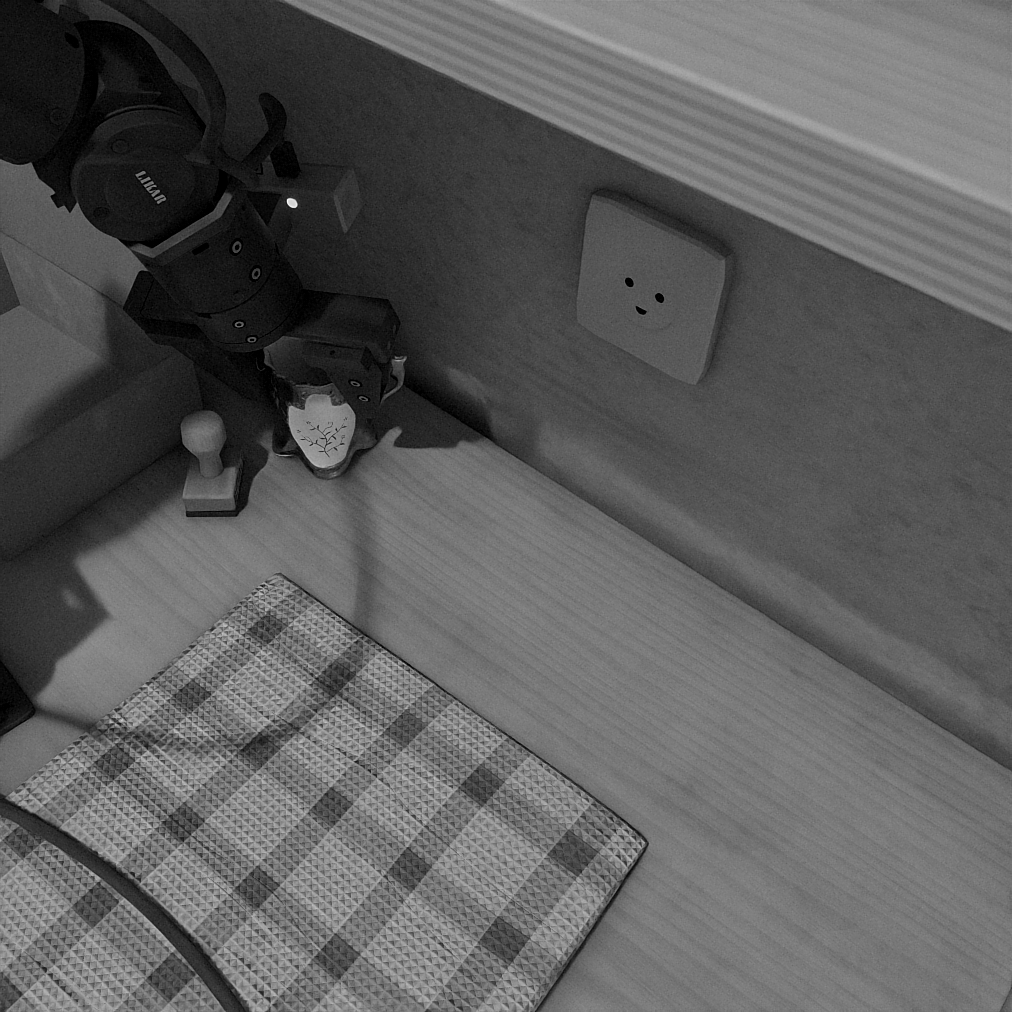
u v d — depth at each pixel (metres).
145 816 0.494
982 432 0.460
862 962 0.470
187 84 0.719
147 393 0.624
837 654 0.602
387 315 0.531
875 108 0.167
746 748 0.541
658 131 0.181
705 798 0.521
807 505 0.553
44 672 0.552
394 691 0.543
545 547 0.626
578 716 0.549
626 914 0.480
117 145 0.398
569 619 0.591
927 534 0.511
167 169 0.416
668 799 0.519
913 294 0.445
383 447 0.677
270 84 0.658
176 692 0.540
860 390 0.490
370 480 0.657
